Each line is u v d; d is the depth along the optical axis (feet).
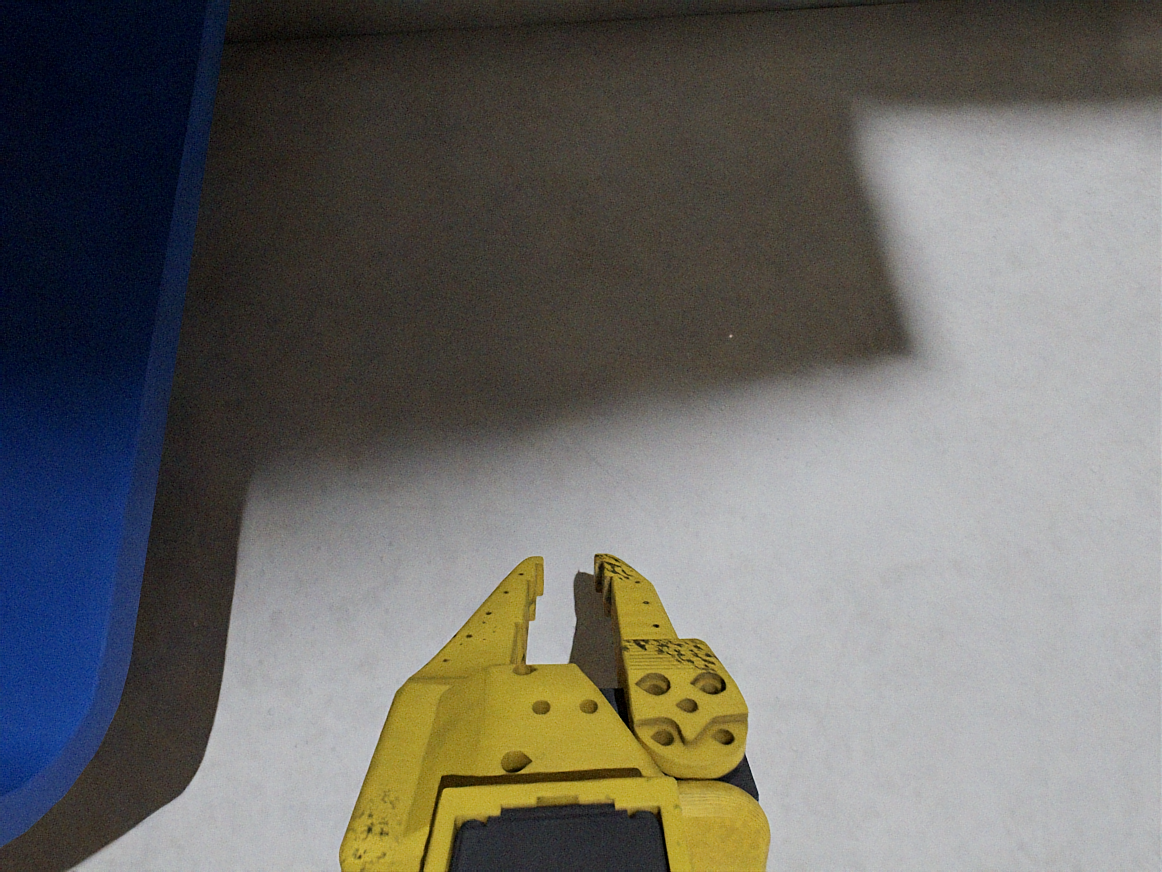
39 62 0.552
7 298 0.483
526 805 0.230
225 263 0.846
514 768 0.298
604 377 0.769
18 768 0.362
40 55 0.554
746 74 0.953
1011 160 0.879
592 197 0.873
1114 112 0.906
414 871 0.275
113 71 0.552
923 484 0.709
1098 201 0.849
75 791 0.616
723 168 0.886
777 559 0.682
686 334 0.788
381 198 0.881
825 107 0.924
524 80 0.960
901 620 0.656
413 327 0.802
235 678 0.651
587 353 0.782
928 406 0.744
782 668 0.641
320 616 0.672
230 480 0.732
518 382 0.769
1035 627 0.650
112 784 0.617
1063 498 0.699
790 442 0.732
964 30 0.976
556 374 0.772
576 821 0.221
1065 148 0.884
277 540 0.704
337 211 0.875
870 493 0.707
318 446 0.745
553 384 0.767
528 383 0.769
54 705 0.396
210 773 0.619
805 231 0.842
